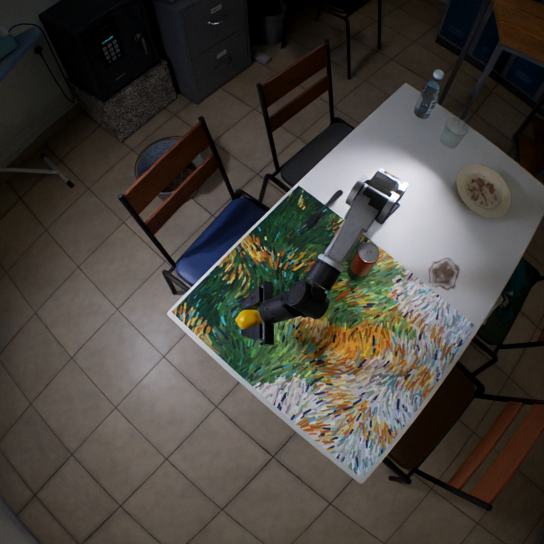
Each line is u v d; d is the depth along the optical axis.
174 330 1.834
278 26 2.294
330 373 1.049
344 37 2.483
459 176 1.229
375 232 1.181
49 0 1.505
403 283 1.128
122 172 2.113
